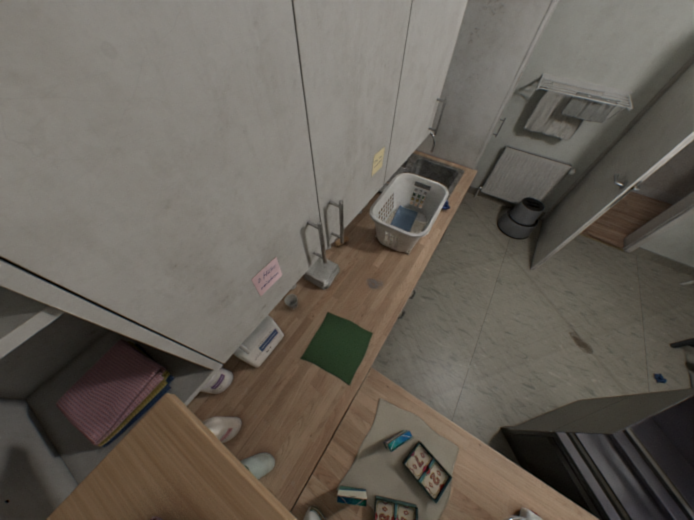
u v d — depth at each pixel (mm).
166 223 295
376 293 1288
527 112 2291
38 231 203
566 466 1178
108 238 250
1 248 189
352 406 979
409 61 650
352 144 595
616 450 1147
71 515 260
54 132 186
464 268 2479
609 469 1105
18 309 238
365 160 701
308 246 644
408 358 1950
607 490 996
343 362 1078
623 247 2653
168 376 510
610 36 1720
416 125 957
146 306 322
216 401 984
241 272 458
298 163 455
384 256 1435
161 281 324
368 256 1434
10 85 159
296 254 608
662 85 1739
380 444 906
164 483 278
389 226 1254
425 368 1906
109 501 268
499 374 1883
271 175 409
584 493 1114
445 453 890
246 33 272
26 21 153
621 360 1948
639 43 1670
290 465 867
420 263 1407
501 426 1681
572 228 2049
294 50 335
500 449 1604
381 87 587
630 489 1063
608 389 1821
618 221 2916
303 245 618
